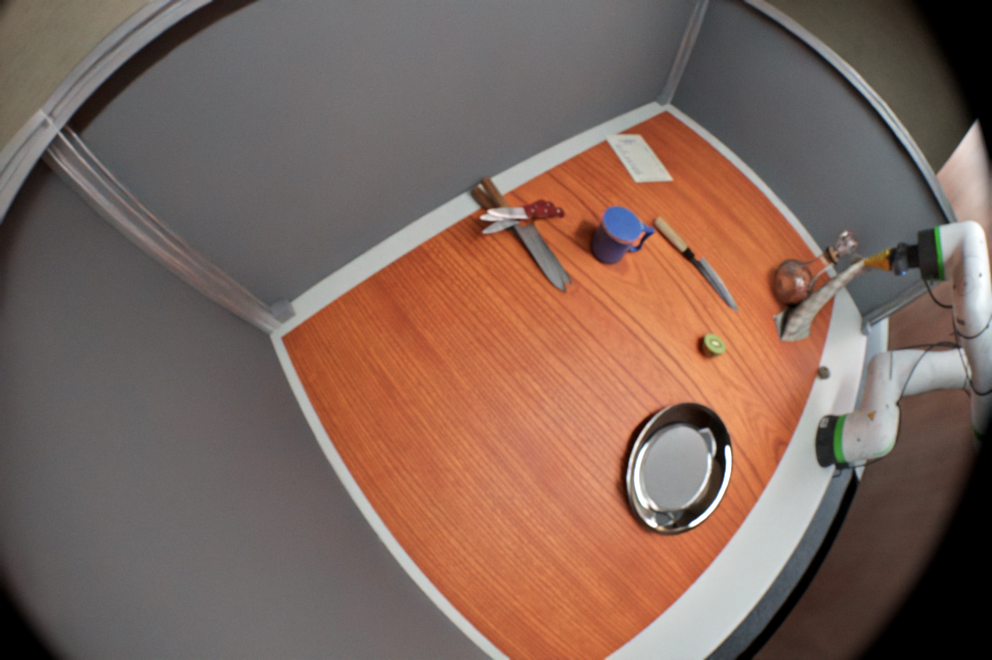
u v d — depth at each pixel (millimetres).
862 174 336
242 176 359
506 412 517
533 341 569
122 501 97
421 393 540
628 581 350
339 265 652
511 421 510
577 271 626
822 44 235
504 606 357
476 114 550
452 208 713
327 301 628
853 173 371
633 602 325
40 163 92
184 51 180
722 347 493
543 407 516
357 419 522
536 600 357
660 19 547
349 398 540
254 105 296
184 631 59
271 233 470
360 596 257
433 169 607
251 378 423
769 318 541
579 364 545
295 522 281
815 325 511
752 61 517
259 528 221
